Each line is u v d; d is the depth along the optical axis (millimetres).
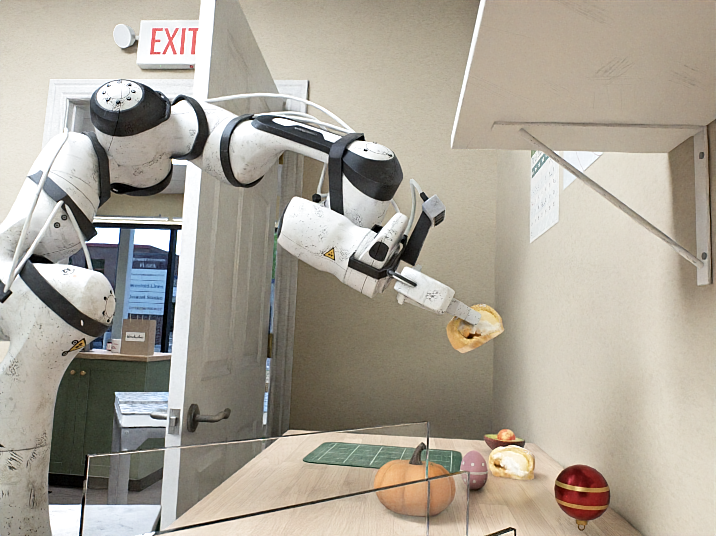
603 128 647
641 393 792
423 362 2191
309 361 2223
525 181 1669
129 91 903
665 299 728
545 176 1412
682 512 660
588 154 1068
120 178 985
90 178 909
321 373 2215
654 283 763
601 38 463
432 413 2166
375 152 864
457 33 2334
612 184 938
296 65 2369
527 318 1576
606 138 689
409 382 2186
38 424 781
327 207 916
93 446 4012
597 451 963
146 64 2374
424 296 754
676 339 693
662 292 737
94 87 2408
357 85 2339
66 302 766
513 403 1735
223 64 1521
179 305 1343
